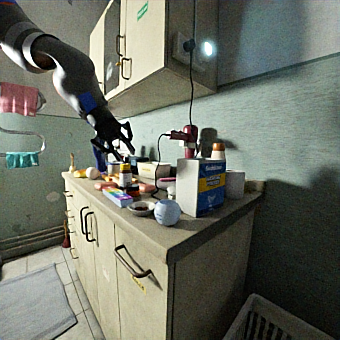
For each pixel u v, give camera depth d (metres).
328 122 0.491
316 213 0.531
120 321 0.529
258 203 0.604
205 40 0.692
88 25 1.607
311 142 0.531
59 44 0.397
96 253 0.669
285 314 0.455
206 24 0.686
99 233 0.608
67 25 1.479
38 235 1.519
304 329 0.426
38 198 1.495
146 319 0.382
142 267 0.374
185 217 0.405
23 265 1.291
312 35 0.498
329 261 0.506
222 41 0.749
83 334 0.804
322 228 0.520
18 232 1.405
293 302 0.592
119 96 0.880
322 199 0.517
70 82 0.418
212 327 0.489
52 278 1.168
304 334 0.426
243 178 0.563
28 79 1.339
